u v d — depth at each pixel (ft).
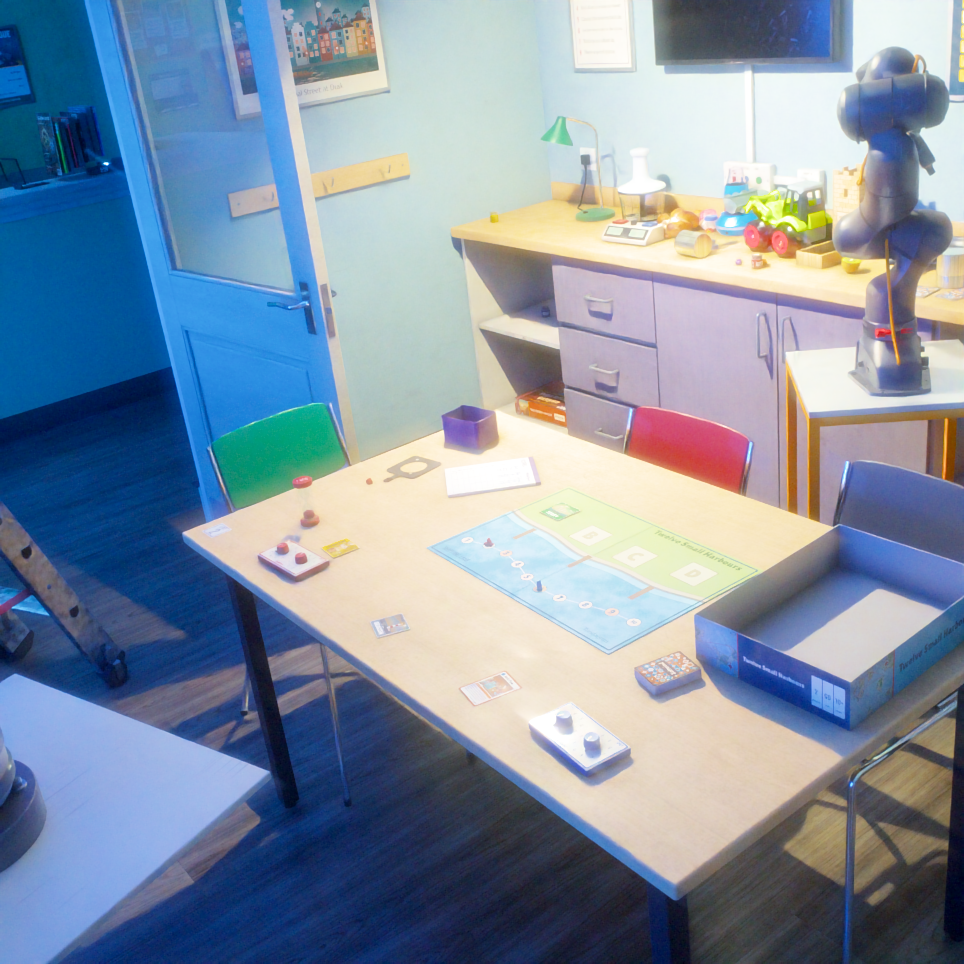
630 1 13.295
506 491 8.374
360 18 13.170
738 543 7.258
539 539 7.611
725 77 12.641
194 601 12.597
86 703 5.432
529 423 9.534
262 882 8.512
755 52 11.941
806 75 11.818
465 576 7.288
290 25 12.680
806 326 10.726
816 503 8.804
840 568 6.820
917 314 9.644
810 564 6.648
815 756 5.330
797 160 12.257
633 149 13.262
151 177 11.808
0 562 14.096
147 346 19.091
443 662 6.419
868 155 7.877
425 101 14.035
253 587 7.549
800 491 11.485
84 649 10.954
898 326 8.647
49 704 5.462
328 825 8.999
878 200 8.049
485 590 7.096
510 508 8.108
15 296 17.601
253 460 9.969
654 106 13.606
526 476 8.515
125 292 18.629
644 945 7.558
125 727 5.213
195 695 10.898
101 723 5.265
